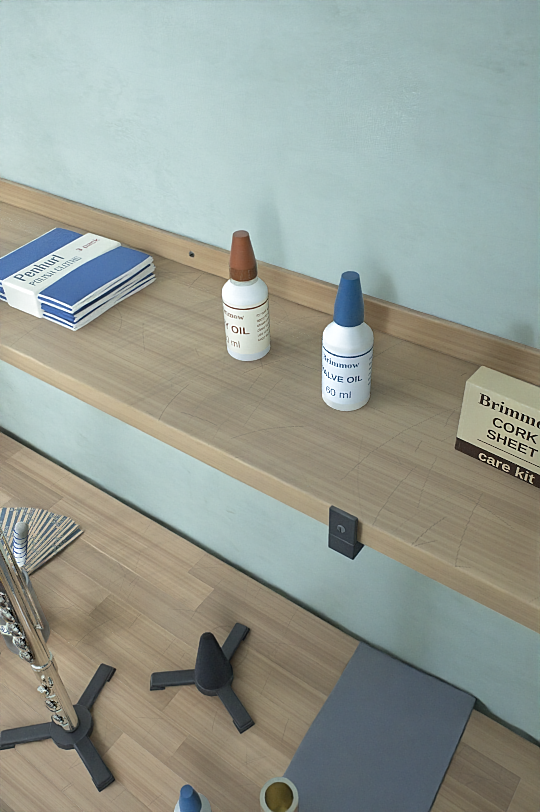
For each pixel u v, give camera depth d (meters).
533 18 0.416
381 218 0.552
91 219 0.756
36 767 0.791
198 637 0.907
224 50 0.553
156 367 0.577
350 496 0.461
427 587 0.775
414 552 0.430
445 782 0.762
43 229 0.780
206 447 0.505
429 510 0.449
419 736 0.798
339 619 0.925
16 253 0.687
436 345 0.575
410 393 0.539
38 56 0.682
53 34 0.654
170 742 0.806
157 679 0.853
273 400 0.539
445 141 0.487
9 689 0.863
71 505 1.090
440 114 0.479
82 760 0.786
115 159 0.696
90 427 1.050
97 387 0.560
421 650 0.850
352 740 0.797
